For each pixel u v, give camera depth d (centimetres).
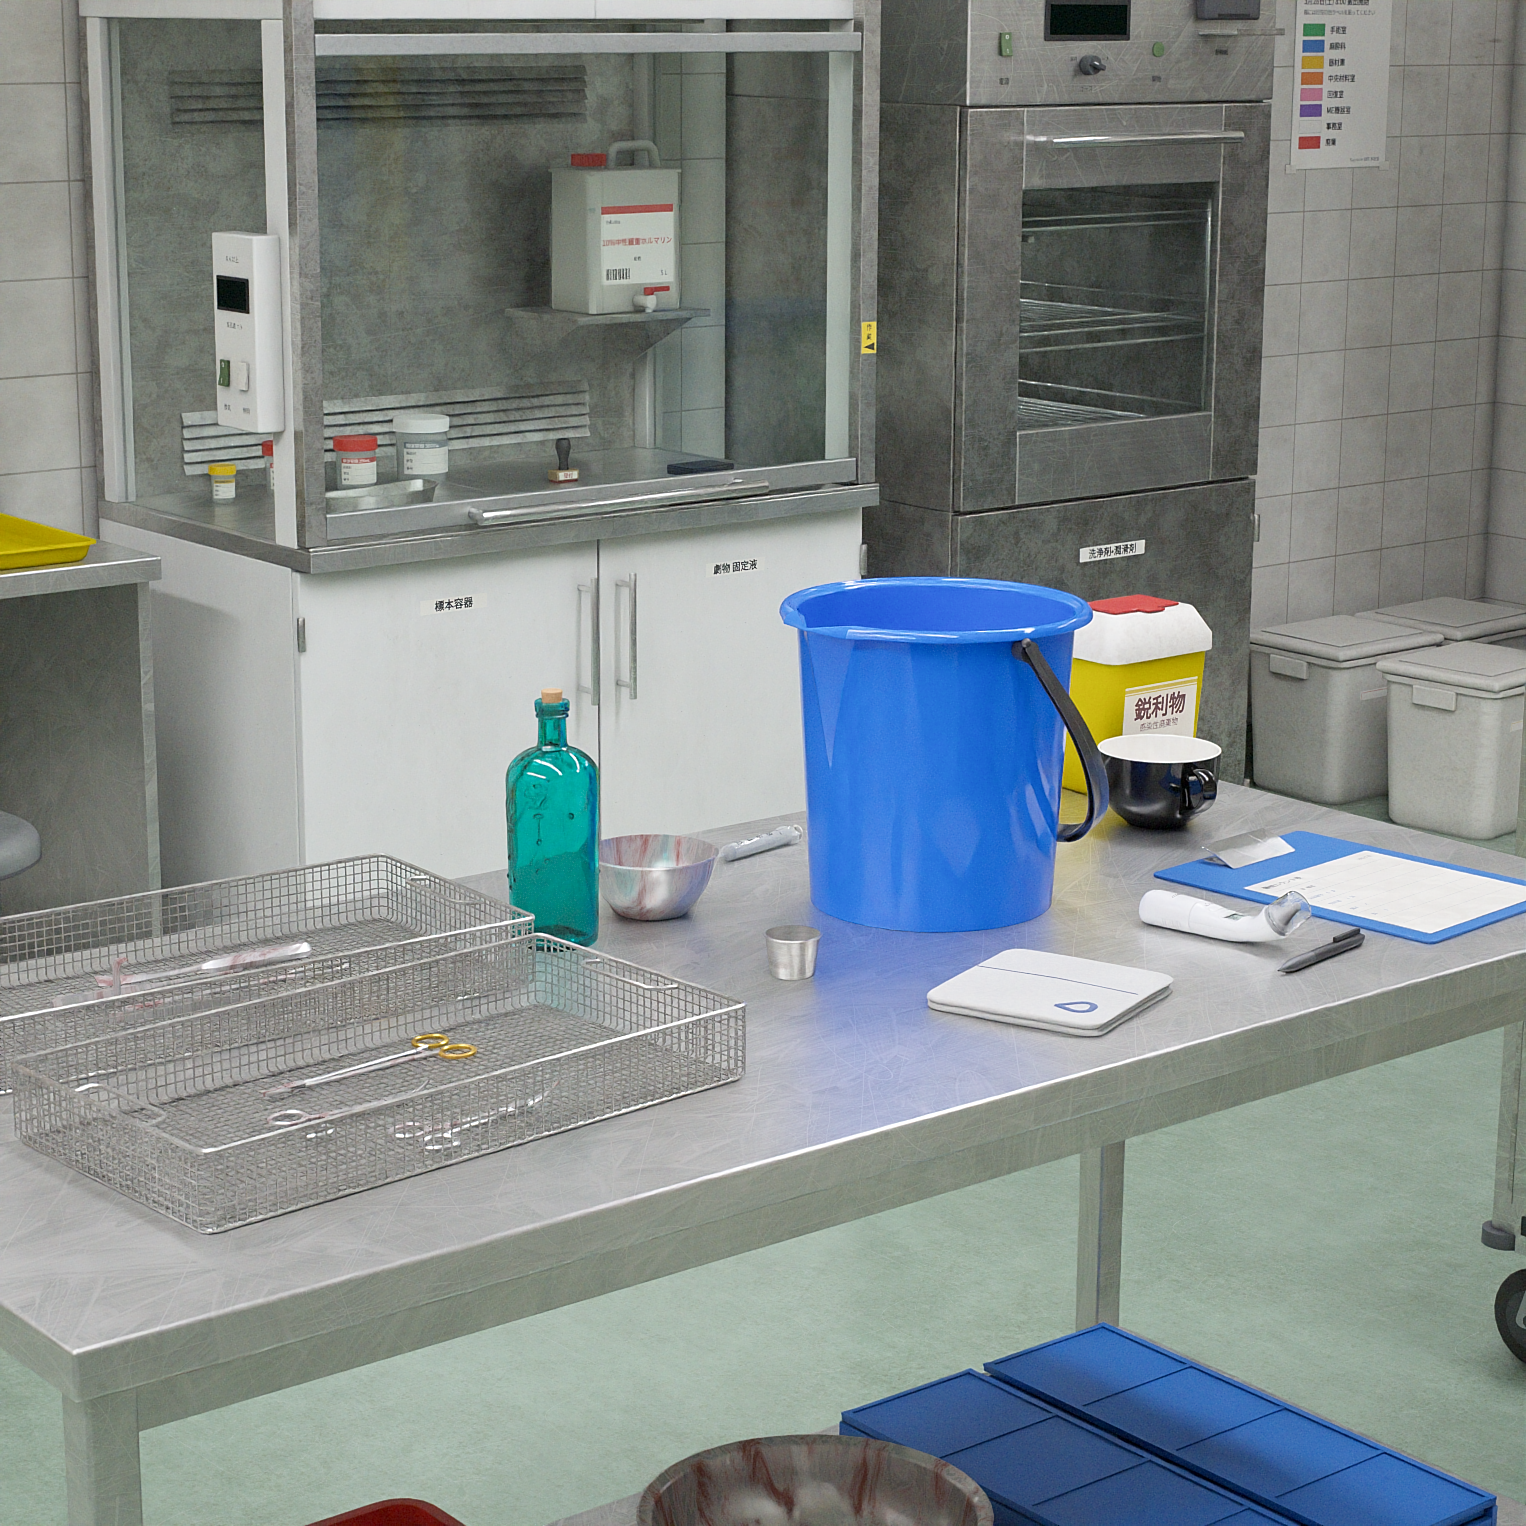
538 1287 217.9
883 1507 299.9
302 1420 379.6
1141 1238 437.0
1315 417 693.6
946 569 551.9
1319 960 269.7
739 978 264.7
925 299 546.4
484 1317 215.4
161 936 268.5
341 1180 218.3
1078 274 613.8
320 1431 376.7
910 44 540.3
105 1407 196.9
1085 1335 341.4
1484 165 713.4
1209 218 581.3
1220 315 578.1
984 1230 439.6
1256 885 291.9
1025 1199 451.0
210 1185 218.0
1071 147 540.2
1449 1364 396.8
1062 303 613.6
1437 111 700.3
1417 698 645.5
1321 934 278.0
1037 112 541.5
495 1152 224.5
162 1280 201.8
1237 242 577.4
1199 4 559.3
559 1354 398.6
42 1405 383.1
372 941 273.6
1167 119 560.9
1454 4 697.5
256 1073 240.7
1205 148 568.0
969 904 277.5
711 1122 230.8
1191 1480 307.7
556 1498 360.3
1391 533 716.4
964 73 531.0
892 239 550.8
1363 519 709.6
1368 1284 421.6
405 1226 210.9
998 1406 324.0
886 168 549.4
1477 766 640.3
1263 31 558.5
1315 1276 424.2
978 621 293.8
